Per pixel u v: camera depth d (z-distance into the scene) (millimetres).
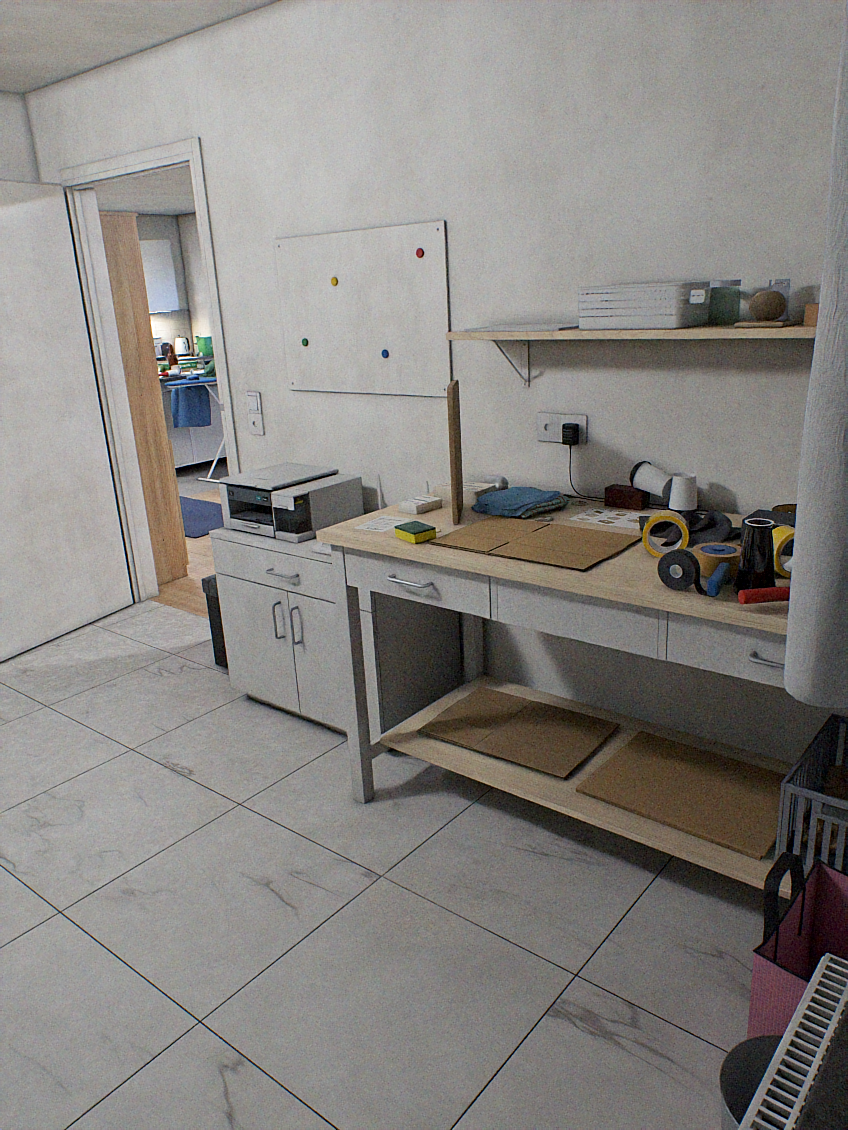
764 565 1719
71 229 3983
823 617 1073
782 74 2010
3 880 2392
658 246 2303
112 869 2414
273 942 2110
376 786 2750
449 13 2500
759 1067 1439
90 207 4021
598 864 2328
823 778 2153
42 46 3235
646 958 1999
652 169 2257
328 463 3342
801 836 1943
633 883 2248
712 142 2147
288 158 3043
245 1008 1918
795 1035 888
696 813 2186
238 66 3073
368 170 2837
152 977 2020
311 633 2948
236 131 3166
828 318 1004
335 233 2985
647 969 1967
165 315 9907
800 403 2184
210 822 2608
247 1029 1863
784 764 2406
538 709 2758
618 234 2363
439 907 2199
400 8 2597
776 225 2106
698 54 2112
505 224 2573
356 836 2503
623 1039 1790
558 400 2624
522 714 2732
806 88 1987
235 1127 1644
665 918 2120
